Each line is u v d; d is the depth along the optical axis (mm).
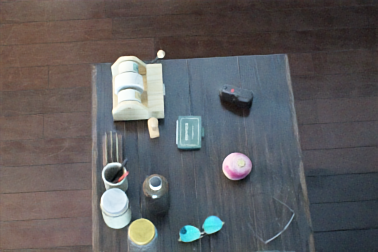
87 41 3584
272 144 2325
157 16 3650
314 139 3356
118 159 2277
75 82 3483
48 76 3497
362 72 3512
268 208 2231
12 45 3573
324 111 3419
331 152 3327
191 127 2330
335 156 3319
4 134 3361
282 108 2382
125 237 2189
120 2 3686
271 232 2197
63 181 3260
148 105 2326
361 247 3132
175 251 2171
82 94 3454
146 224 2076
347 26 3628
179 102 2390
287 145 2324
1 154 3317
